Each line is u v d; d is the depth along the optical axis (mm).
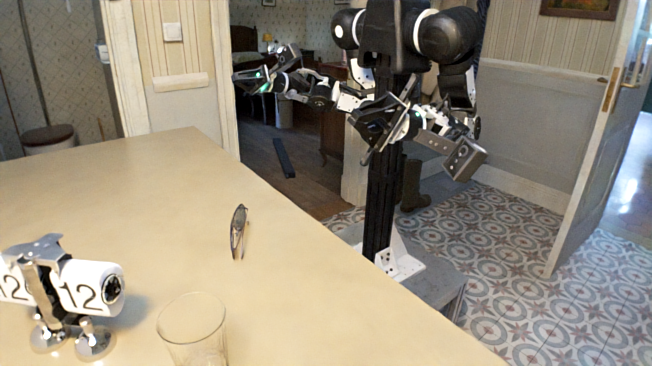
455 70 688
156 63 1280
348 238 1216
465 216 2276
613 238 2042
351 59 906
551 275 1703
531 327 1419
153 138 1239
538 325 1428
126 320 483
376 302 538
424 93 2204
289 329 485
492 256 1882
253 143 3498
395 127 529
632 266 1782
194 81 1378
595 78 1945
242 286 562
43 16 2376
